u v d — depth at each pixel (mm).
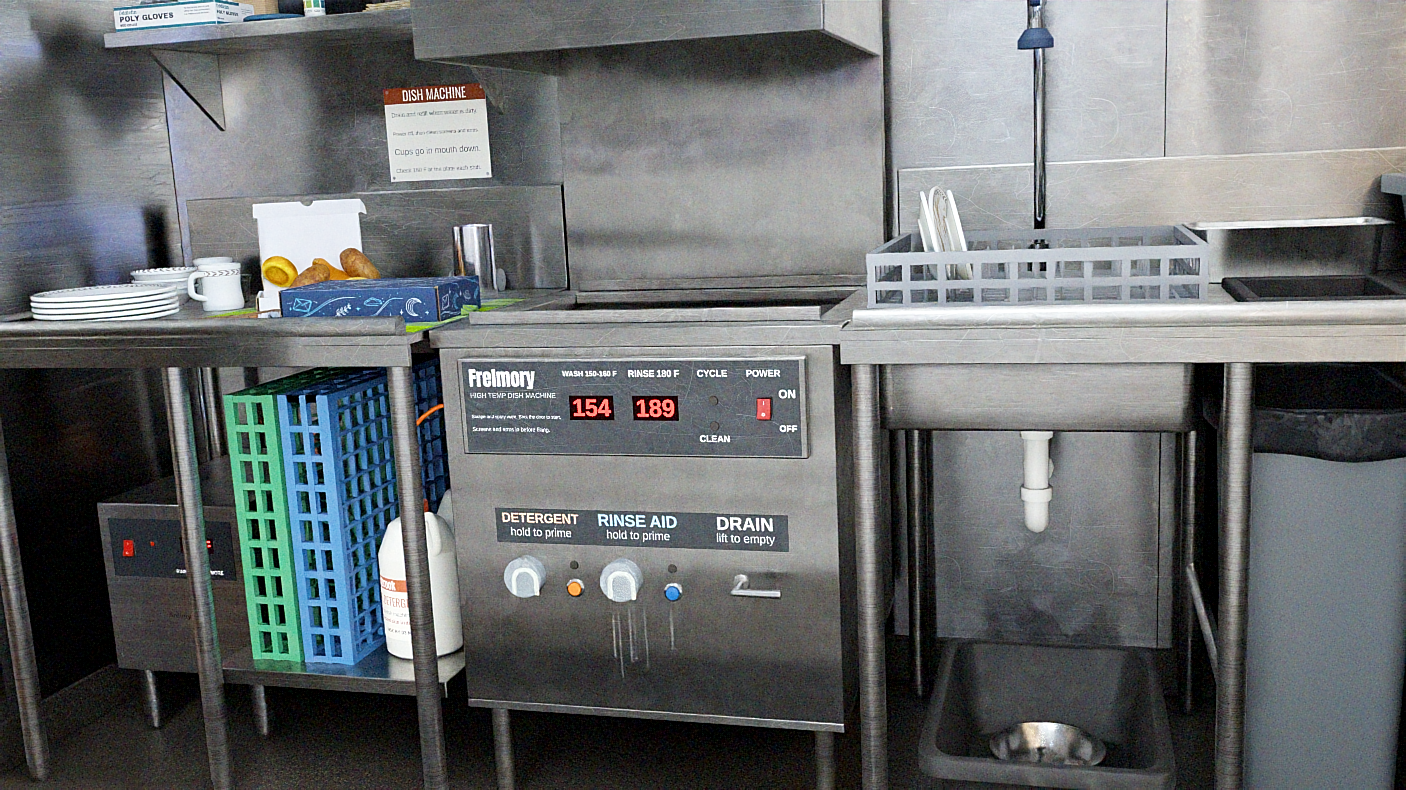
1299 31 2397
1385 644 1948
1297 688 1995
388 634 2429
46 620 2687
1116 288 2075
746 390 2034
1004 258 1994
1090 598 2688
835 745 2172
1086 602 2692
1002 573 2726
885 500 2589
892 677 2825
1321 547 1942
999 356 1880
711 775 2431
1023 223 2537
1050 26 2506
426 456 2838
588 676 2222
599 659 2210
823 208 2588
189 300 2950
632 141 2664
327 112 2933
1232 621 1883
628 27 1998
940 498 2731
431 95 2857
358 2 2727
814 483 2055
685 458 2103
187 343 2231
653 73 2627
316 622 2499
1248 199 2425
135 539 2621
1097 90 2505
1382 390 2139
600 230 2717
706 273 2674
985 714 2542
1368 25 2366
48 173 2689
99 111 2831
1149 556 2641
